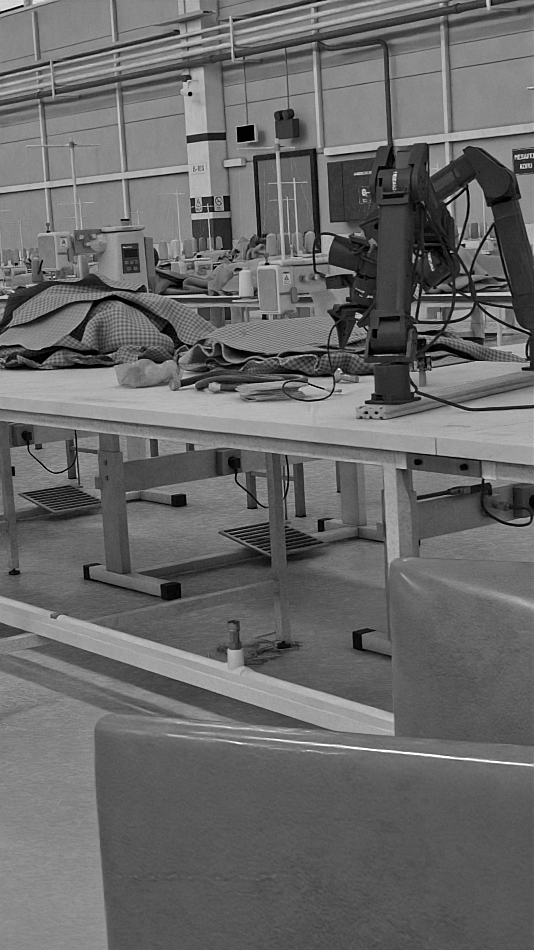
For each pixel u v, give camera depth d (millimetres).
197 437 2956
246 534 5645
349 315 3246
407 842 1225
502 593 1830
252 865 1290
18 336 4294
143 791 1330
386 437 2516
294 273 5447
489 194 3132
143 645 3640
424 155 2792
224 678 3295
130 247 6602
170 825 1322
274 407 2966
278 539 4341
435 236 2975
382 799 1230
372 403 2731
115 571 5297
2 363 4250
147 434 3089
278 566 4349
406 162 2812
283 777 1267
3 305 11703
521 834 1182
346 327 3261
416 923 1231
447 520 4288
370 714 3025
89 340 4157
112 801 1347
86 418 3262
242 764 1283
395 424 2607
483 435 2412
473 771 1197
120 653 3605
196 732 1308
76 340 4108
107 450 5245
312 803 1258
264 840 1282
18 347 4247
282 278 5413
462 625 1842
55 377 3926
